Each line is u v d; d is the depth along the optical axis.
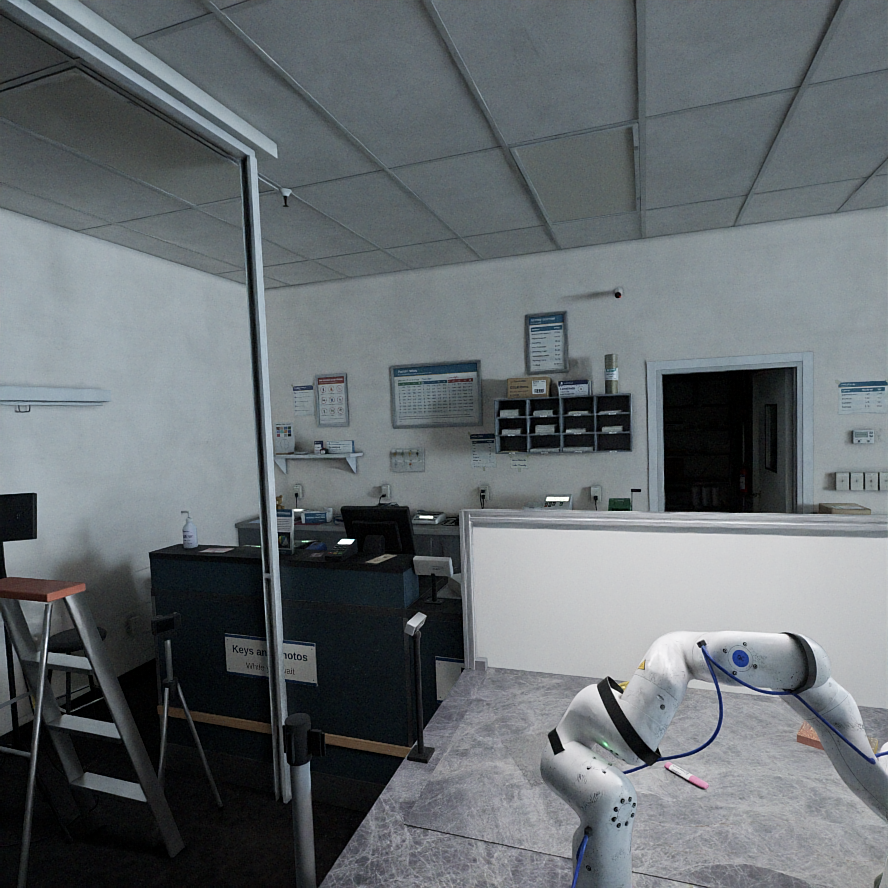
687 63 2.111
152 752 3.118
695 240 4.126
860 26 1.940
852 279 3.829
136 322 4.050
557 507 4.223
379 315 4.989
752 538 1.833
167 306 4.316
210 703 2.824
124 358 3.951
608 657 2.004
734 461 7.021
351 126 2.469
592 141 2.681
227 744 2.806
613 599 1.985
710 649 0.927
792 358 3.969
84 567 3.646
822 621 1.786
